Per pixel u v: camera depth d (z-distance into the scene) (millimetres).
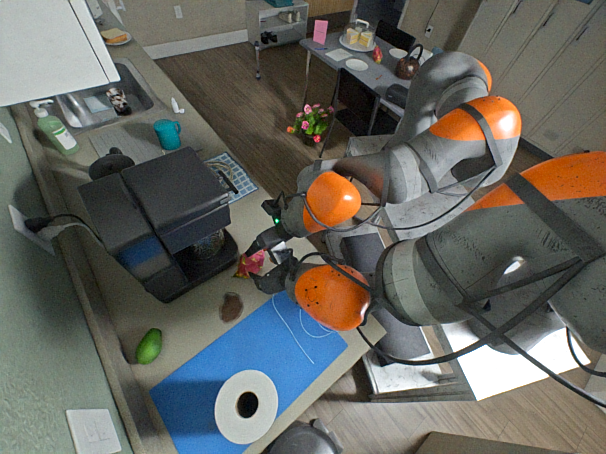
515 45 2672
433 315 370
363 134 2061
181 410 647
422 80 884
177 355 712
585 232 255
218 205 611
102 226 530
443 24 3399
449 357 319
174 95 1344
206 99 2871
